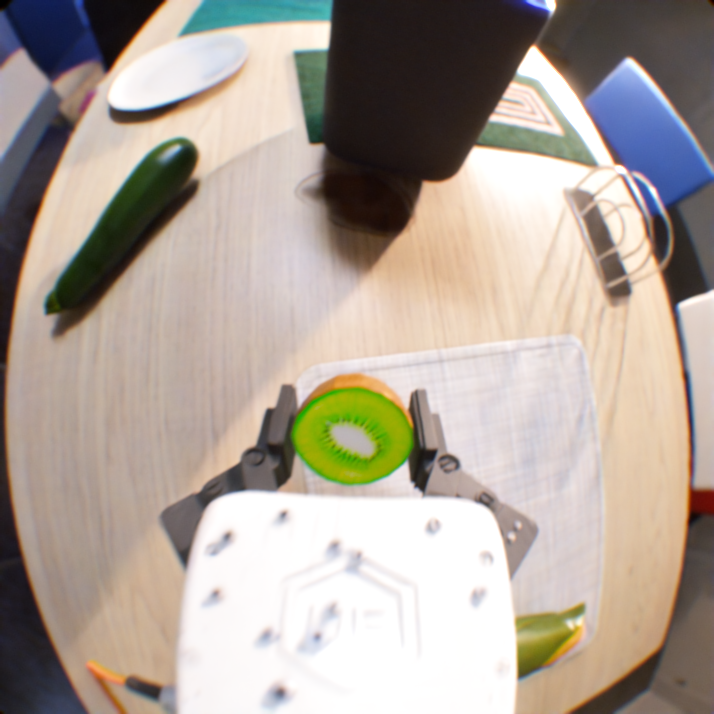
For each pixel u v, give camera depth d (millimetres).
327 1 374
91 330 232
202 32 324
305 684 55
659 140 452
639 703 773
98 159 262
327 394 140
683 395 304
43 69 1034
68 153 259
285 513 94
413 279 276
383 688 55
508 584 80
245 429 237
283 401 153
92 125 270
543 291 293
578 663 224
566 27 1247
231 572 79
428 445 135
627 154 554
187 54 301
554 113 364
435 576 81
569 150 347
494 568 83
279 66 315
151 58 287
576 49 1339
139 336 237
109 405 224
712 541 888
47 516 193
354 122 220
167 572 205
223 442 233
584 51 1283
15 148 336
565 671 220
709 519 949
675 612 956
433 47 142
